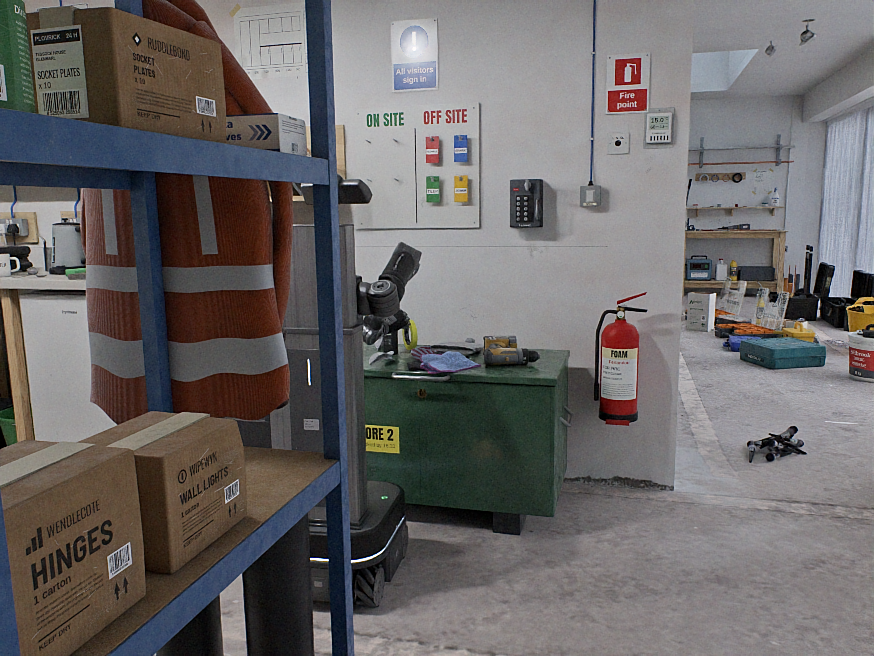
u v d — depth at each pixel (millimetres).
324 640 1947
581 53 2763
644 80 2714
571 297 2923
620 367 2746
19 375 3021
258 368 1435
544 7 2771
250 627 1300
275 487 1223
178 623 880
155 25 899
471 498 2559
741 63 7469
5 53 690
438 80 2924
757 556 2380
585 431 2998
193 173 883
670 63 2685
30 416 3083
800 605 2084
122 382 1509
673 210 2766
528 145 2871
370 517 2145
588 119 2795
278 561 1266
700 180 9427
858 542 2468
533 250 2934
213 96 1013
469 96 2902
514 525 2554
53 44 851
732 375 4942
